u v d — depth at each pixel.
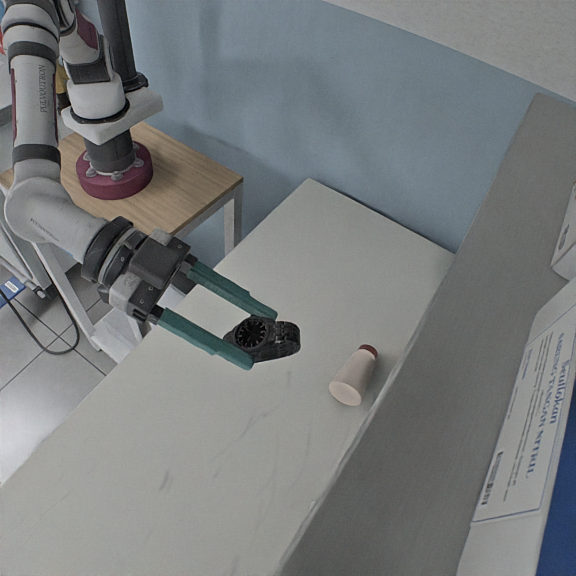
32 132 0.364
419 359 0.286
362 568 0.208
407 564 0.210
